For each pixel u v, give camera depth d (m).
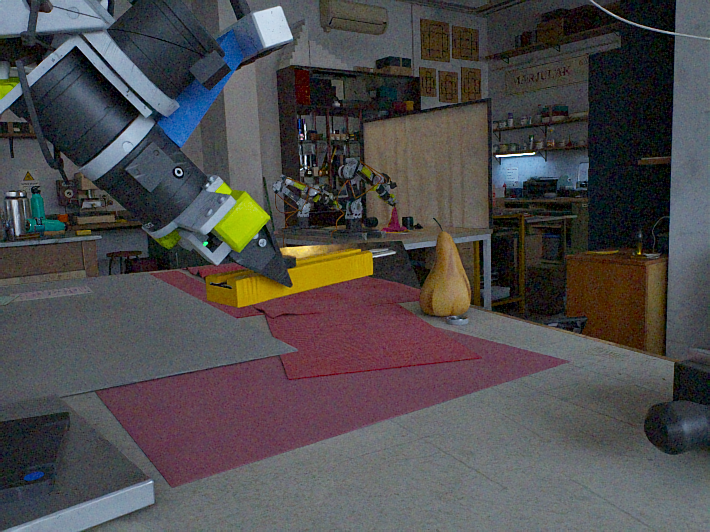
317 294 1.094
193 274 1.461
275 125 6.582
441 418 0.518
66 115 0.351
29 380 0.663
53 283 1.395
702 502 0.371
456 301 0.885
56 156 0.394
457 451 0.454
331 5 6.645
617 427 0.485
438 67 7.916
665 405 0.393
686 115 2.425
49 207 5.633
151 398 0.596
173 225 0.394
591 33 6.933
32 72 0.338
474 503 0.380
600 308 2.672
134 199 0.384
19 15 0.331
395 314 0.925
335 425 0.511
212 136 6.200
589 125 3.081
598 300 2.675
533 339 0.759
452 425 0.502
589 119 3.078
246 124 6.037
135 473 0.397
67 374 0.679
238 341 0.793
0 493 0.363
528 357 0.682
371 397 0.574
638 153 2.890
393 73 7.120
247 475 0.429
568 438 0.469
